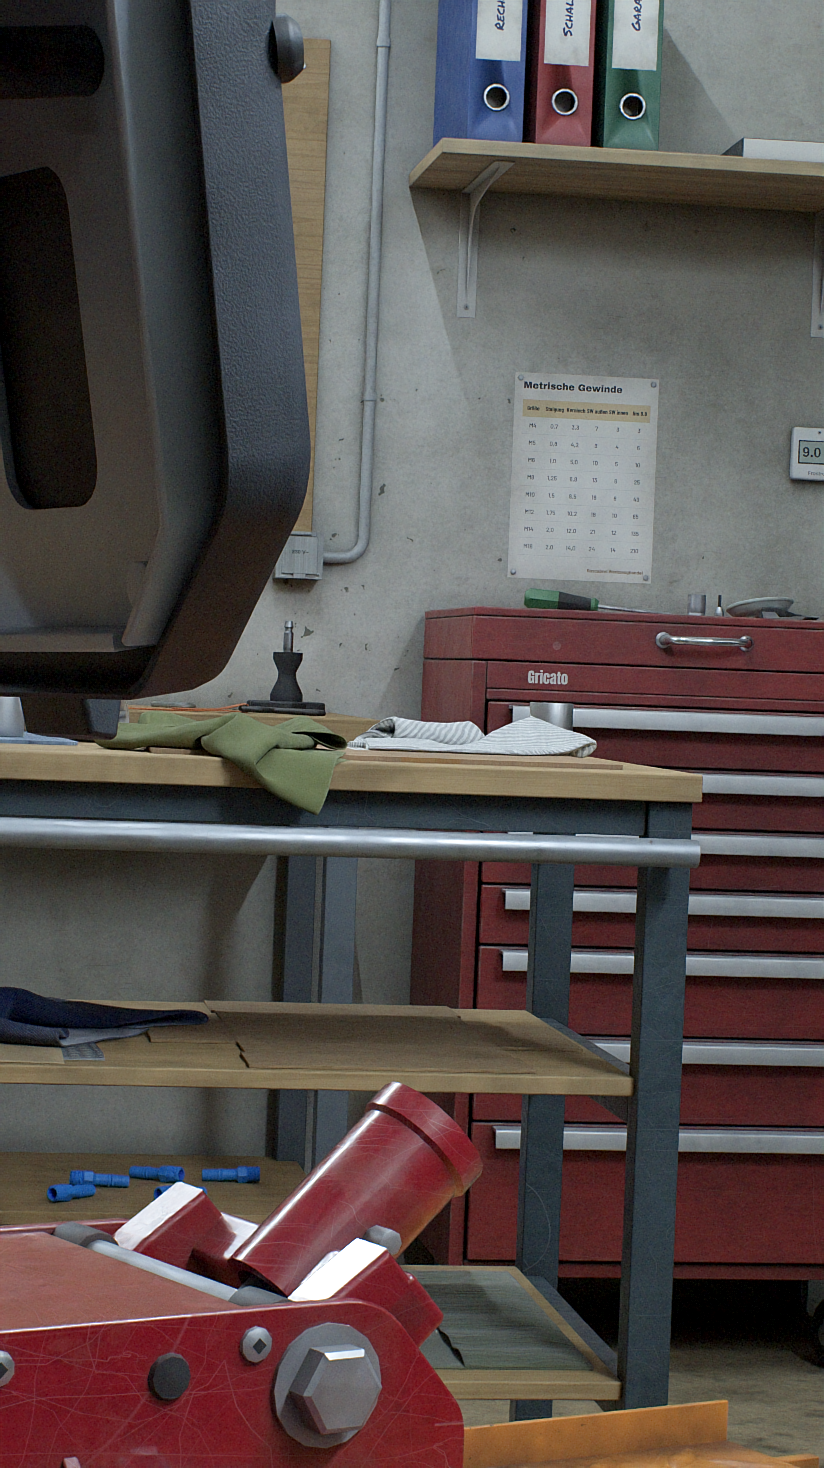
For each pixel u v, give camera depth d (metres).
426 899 4.391
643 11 4.243
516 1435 1.457
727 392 4.581
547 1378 2.494
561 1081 2.479
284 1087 2.448
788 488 4.598
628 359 4.559
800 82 4.586
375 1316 1.074
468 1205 4.082
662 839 2.431
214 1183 4.243
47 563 0.861
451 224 4.518
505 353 4.534
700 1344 4.378
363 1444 1.073
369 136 4.498
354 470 4.507
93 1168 4.328
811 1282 4.633
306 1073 2.450
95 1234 1.172
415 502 4.520
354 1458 1.071
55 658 0.874
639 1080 2.478
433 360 4.519
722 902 4.078
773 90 4.580
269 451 0.772
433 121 4.511
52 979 4.464
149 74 0.763
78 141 0.817
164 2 0.764
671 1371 4.199
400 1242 1.139
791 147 4.271
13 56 0.785
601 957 4.057
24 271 0.857
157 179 0.767
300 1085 2.450
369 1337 1.073
